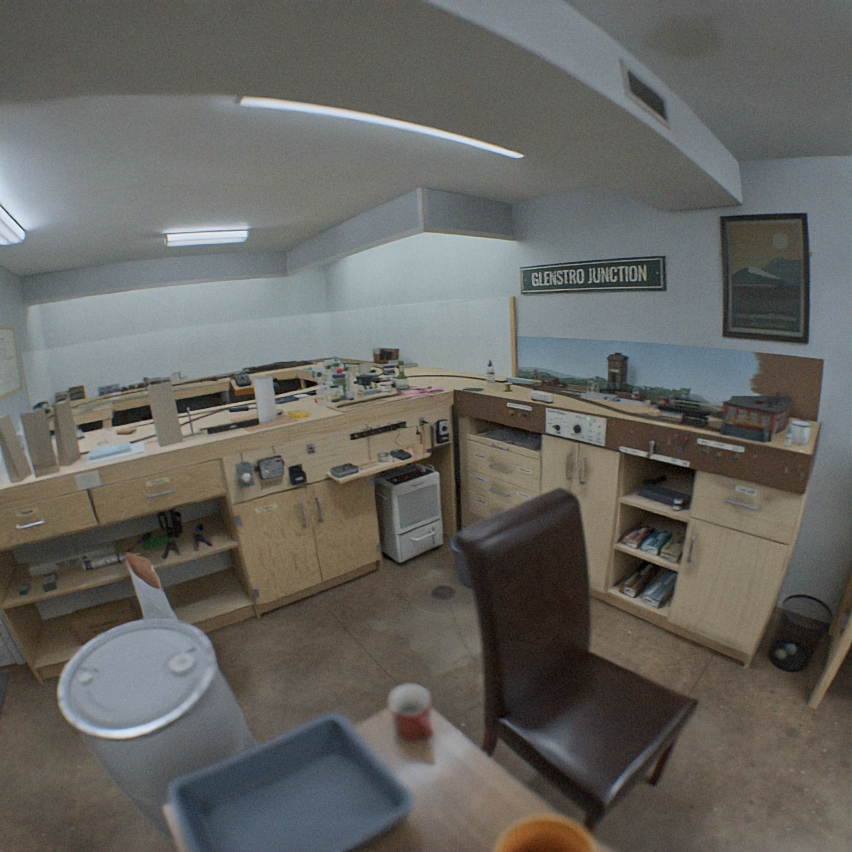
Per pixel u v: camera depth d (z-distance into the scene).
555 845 0.440
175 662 0.911
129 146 1.188
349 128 1.434
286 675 1.747
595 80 0.781
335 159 1.760
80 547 1.884
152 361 4.187
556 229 2.567
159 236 2.629
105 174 1.360
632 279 2.219
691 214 1.863
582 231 2.421
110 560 1.743
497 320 3.121
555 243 2.599
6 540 1.304
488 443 2.598
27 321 2.822
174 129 1.165
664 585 1.942
